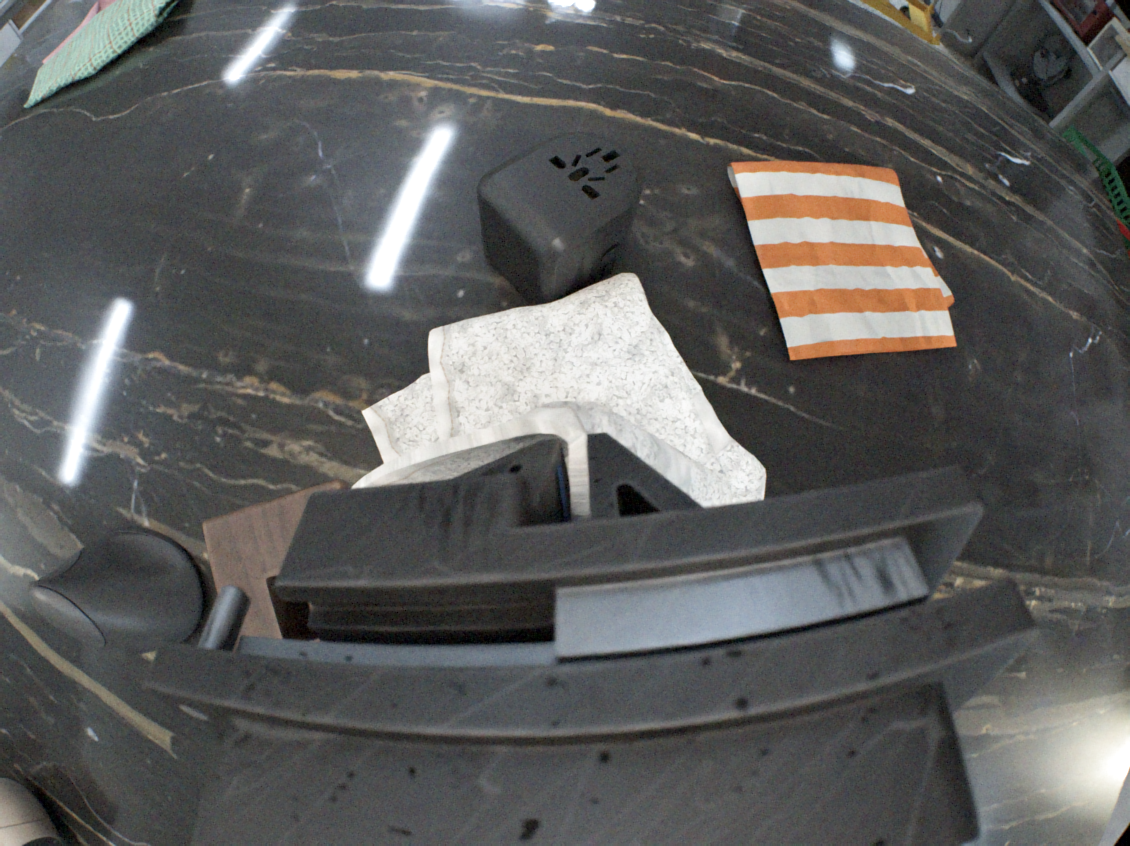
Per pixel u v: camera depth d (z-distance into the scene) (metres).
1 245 0.272
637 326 0.234
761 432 0.261
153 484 0.237
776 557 0.051
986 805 0.205
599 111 0.309
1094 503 0.262
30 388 0.244
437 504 0.064
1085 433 0.276
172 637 0.201
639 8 0.347
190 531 0.233
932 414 0.269
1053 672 0.229
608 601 0.052
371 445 0.250
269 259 0.272
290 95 0.307
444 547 0.058
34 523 0.223
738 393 0.265
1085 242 0.334
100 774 0.188
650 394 0.228
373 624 0.063
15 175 0.293
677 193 0.295
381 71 0.314
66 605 0.156
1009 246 0.313
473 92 0.309
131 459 0.239
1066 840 0.185
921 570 0.054
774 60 0.340
